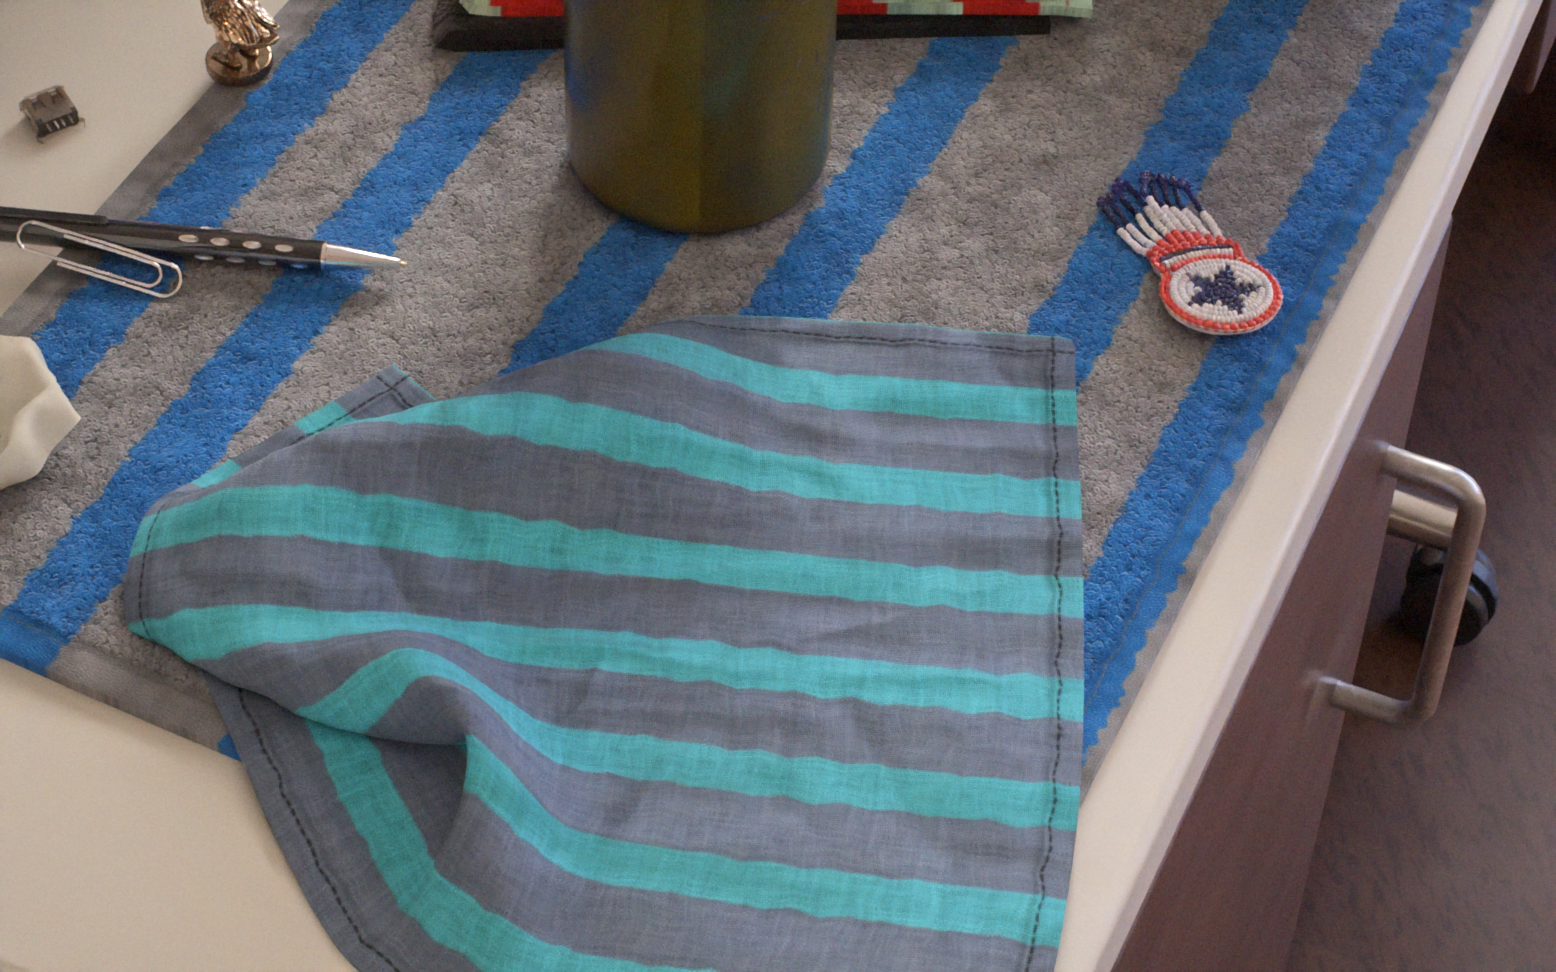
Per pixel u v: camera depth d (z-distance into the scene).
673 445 0.886
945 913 0.797
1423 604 1.849
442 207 0.962
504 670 0.842
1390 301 0.951
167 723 0.834
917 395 0.912
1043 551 0.875
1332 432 0.916
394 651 0.818
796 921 0.795
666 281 0.942
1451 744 1.826
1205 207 0.968
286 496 0.854
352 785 0.819
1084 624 0.861
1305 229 0.963
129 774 0.826
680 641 0.853
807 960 0.787
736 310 0.934
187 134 0.981
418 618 0.850
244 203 0.961
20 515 0.878
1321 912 1.749
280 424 0.902
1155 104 0.998
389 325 0.929
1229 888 1.016
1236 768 0.934
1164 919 0.891
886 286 0.942
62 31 1.019
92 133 0.987
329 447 0.859
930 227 0.959
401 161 0.975
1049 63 1.010
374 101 0.992
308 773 0.821
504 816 0.792
